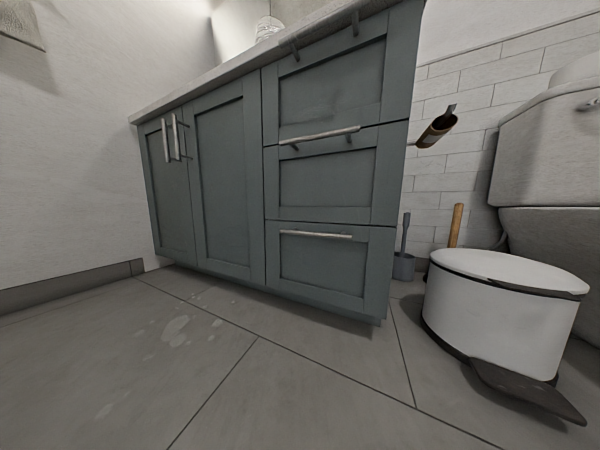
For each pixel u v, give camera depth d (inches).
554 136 14.44
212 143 16.88
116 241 22.36
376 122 9.89
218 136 16.35
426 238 25.49
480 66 20.41
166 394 9.10
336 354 11.65
